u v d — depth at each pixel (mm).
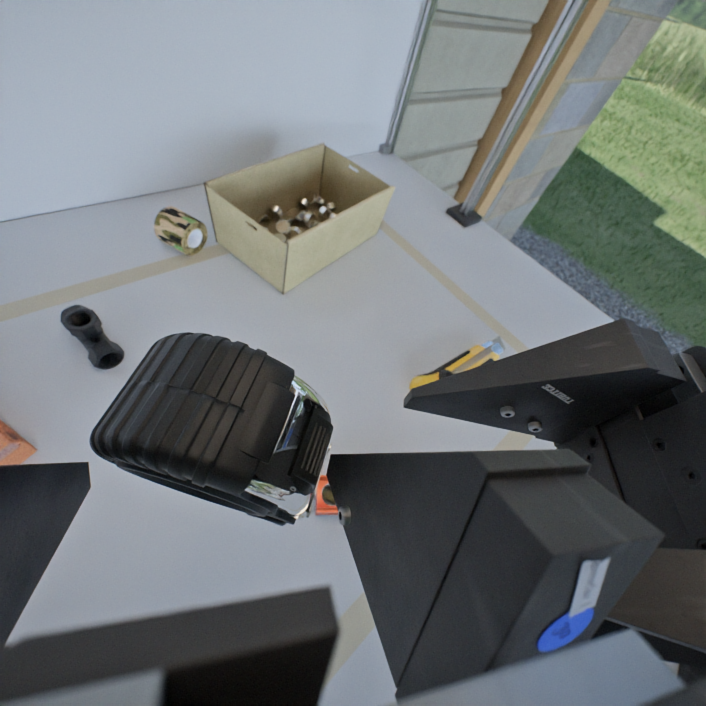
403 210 702
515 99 1331
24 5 351
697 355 137
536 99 1281
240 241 483
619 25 1240
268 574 304
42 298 411
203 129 545
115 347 370
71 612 263
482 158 1523
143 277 462
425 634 71
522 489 57
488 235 718
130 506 310
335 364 448
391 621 84
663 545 122
